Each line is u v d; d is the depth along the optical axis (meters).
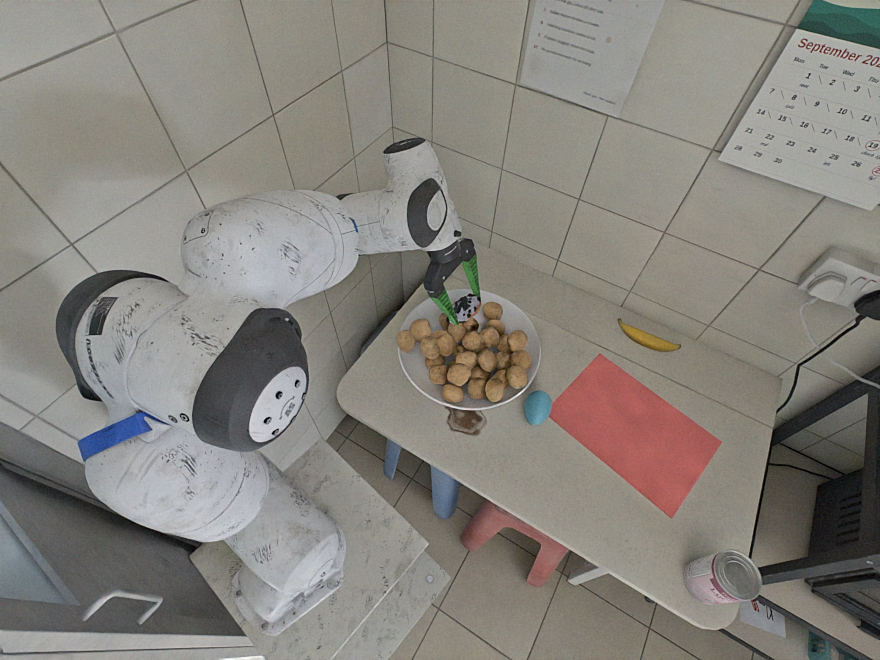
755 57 0.692
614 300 1.194
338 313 1.363
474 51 0.915
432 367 1.002
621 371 1.081
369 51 0.967
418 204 0.641
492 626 1.406
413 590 1.442
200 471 0.397
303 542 0.565
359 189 1.169
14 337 0.615
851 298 0.839
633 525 0.885
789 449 1.220
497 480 0.925
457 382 0.951
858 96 0.651
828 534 1.022
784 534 1.096
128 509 0.371
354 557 0.901
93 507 0.880
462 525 1.570
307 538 0.569
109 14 0.546
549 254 1.199
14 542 0.545
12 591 0.462
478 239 1.300
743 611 1.314
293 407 0.374
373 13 0.927
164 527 0.411
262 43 0.740
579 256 1.150
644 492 0.920
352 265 0.493
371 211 0.660
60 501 0.771
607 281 1.163
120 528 0.901
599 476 0.937
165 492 0.374
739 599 0.724
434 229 0.673
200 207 0.778
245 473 0.466
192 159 0.725
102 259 0.672
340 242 0.455
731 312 1.034
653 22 0.725
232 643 0.871
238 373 0.332
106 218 0.650
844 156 0.709
